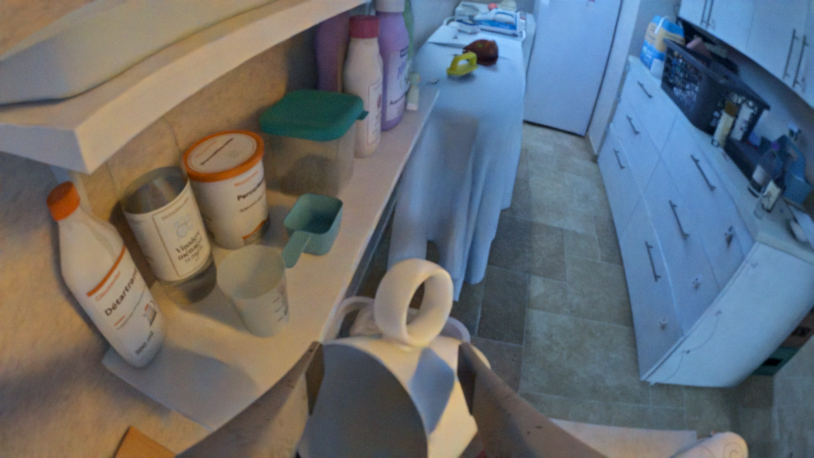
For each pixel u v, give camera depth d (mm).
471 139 1061
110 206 336
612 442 582
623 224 1975
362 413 209
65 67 90
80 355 302
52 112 97
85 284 249
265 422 89
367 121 611
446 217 1288
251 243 490
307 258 486
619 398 1333
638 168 1883
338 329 1253
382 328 158
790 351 1142
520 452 79
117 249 285
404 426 217
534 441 82
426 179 1146
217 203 426
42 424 224
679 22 1617
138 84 109
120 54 110
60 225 227
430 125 1062
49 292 256
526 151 2694
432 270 158
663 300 1352
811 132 879
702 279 1095
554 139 2889
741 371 1182
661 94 1592
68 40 83
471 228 1290
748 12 962
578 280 1811
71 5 195
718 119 1294
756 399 1219
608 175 2363
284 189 565
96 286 259
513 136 1297
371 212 559
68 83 96
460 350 155
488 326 1594
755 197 916
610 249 1993
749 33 1000
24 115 100
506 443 88
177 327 389
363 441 196
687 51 1465
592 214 2216
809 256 736
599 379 1405
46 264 250
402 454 194
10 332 198
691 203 1266
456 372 162
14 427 177
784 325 948
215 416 321
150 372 341
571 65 2601
